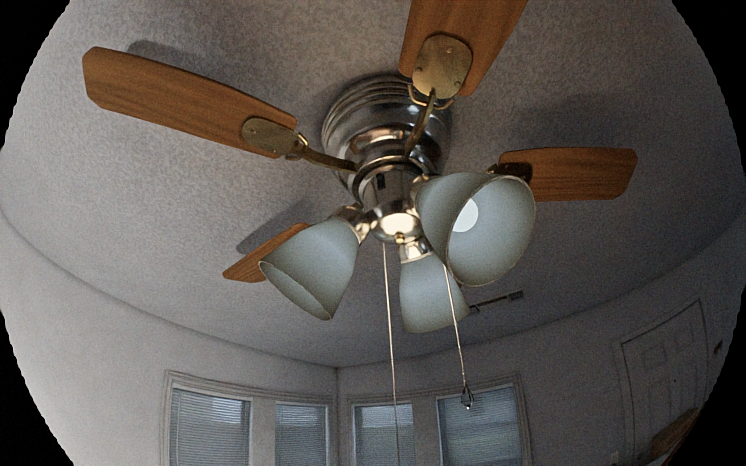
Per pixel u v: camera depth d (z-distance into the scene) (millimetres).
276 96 478
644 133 523
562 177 463
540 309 1679
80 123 417
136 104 301
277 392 2130
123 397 1090
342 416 2607
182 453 1242
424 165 428
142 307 1410
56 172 505
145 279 1081
